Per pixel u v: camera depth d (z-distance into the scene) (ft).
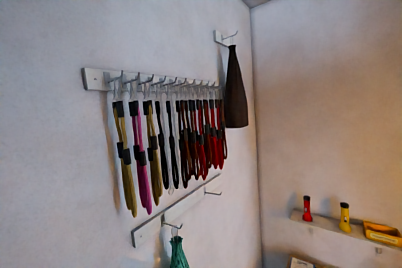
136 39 2.194
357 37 3.981
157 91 2.263
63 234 1.617
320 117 4.544
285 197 5.306
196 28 3.141
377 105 3.953
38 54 1.482
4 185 1.341
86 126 1.755
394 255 4.189
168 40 2.615
